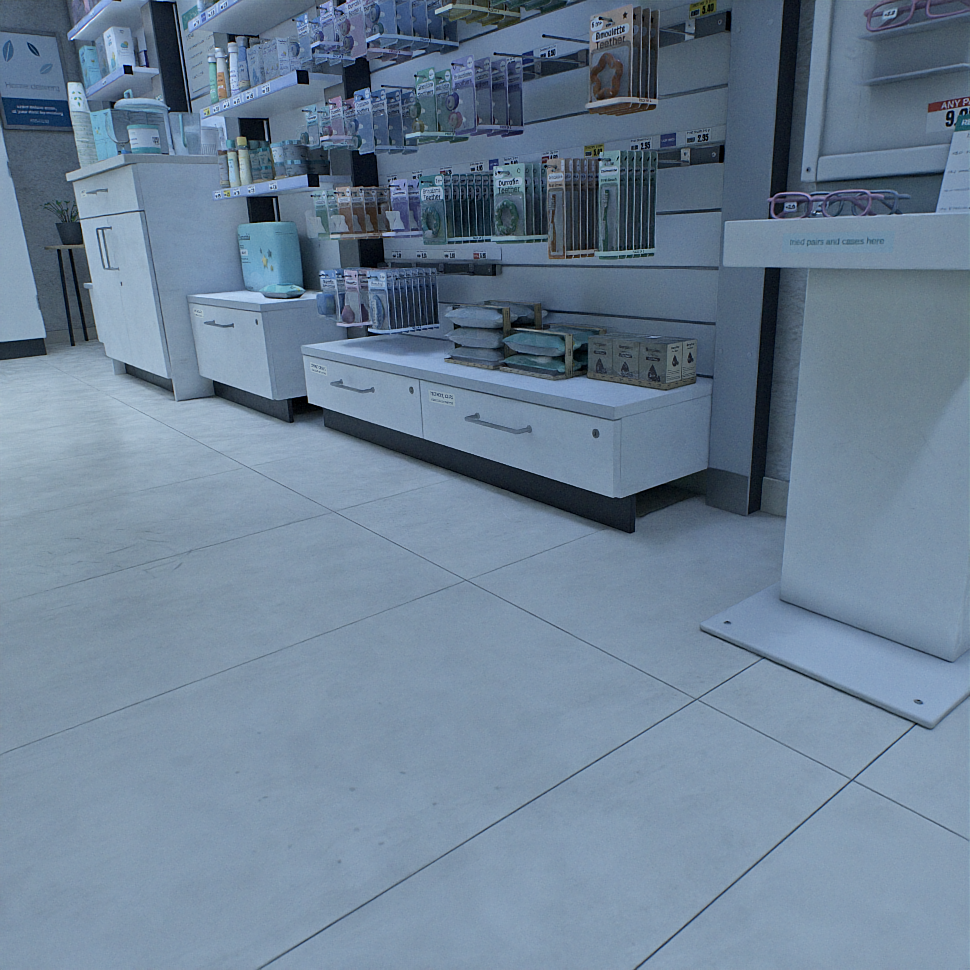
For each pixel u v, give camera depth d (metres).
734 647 1.147
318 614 1.301
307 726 1.006
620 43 1.352
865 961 0.659
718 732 0.959
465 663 1.136
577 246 1.596
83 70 3.949
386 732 0.987
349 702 1.054
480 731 0.981
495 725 0.992
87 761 0.957
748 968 0.657
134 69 3.419
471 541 1.576
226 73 2.710
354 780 0.903
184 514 1.804
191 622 1.293
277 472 2.093
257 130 3.027
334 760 0.939
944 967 0.651
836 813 0.822
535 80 1.869
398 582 1.407
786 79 1.400
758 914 0.707
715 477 1.677
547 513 1.711
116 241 3.149
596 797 0.860
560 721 0.994
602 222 1.455
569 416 1.563
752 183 1.459
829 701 1.011
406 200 1.953
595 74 1.395
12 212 4.256
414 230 2.025
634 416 1.502
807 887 0.733
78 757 0.965
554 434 1.611
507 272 2.105
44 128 4.790
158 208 2.872
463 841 0.807
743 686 1.051
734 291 1.540
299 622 1.277
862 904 0.713
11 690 1.117
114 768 0.942
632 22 1.325
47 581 1.475
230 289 3.101
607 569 1.422
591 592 1.337
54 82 4.774
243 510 1.813
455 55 2.070
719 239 1.578
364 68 2.379
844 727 0.958
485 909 0.725
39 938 0.715
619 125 1.707
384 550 1.551
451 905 0.731
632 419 1.500
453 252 2.262
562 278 1.948
